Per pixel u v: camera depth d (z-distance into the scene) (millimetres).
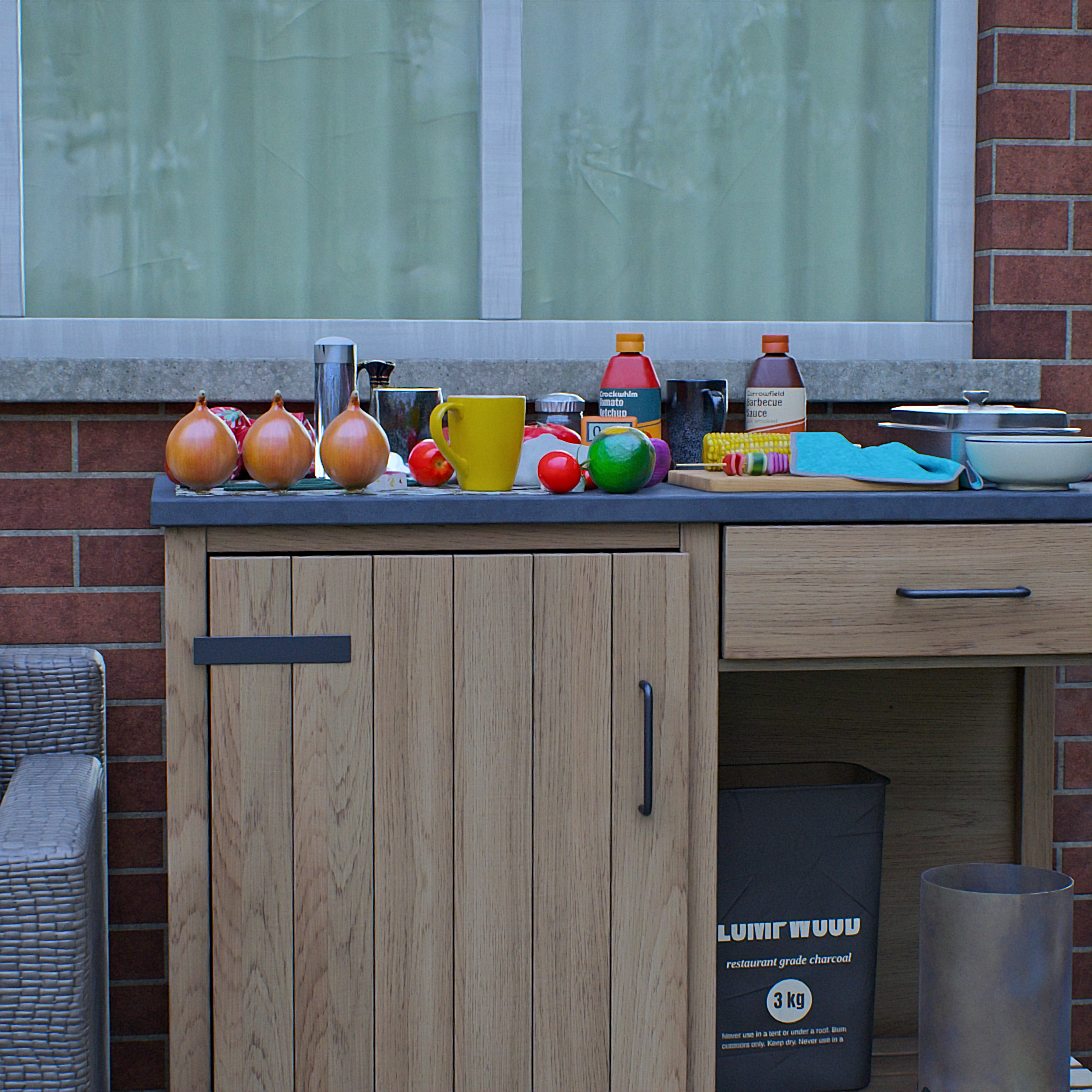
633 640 2746
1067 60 3377
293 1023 2722
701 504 2742
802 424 3262
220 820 2692
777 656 2772
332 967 2723
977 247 3440
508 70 3333
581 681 2741
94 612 3236
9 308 3258
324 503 2679
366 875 2721
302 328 3318
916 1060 3294
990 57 3379
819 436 2928
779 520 2757
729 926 3089
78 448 3217
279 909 2709
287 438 2701
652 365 3163
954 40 3422
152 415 3228
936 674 3379
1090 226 3399
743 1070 3114
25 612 3223
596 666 2742
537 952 2756
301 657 2690
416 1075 2746
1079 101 3384
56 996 2498
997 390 3350
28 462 3209
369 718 2708
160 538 3241
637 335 3150
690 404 3205
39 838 2528
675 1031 2787
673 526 2763
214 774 2687
